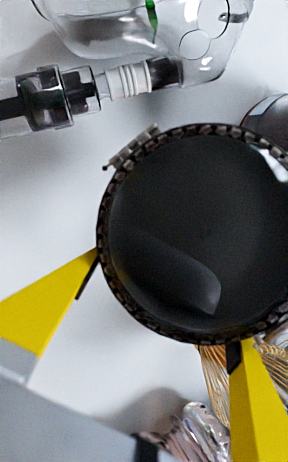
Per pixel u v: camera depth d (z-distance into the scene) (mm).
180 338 164
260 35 310
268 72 320
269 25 311
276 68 322
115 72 220
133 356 344
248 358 166
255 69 316
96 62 277
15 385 94
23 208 285
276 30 314
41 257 297
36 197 286
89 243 307
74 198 295
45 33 262
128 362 344
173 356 357
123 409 354
